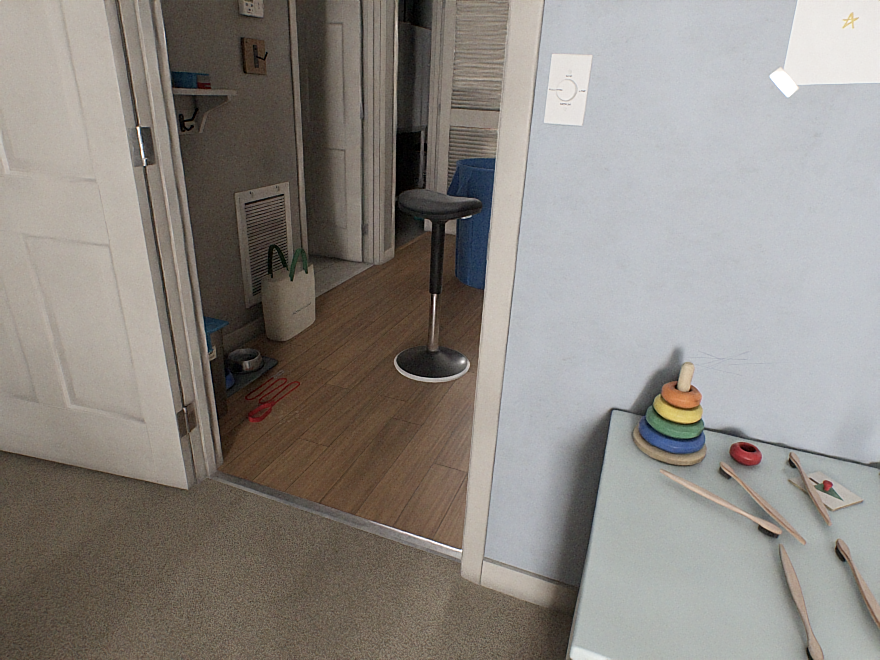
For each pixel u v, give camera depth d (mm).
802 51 834
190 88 1963
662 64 905
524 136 1011
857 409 990
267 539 1582
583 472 1244
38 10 1236
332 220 3980
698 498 897
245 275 2658
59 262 1501
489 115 4428
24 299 1579
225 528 1613
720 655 644
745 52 860
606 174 998
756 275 970
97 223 1420
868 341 944
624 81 934
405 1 5832
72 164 1372
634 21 898
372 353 2706
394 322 3073
